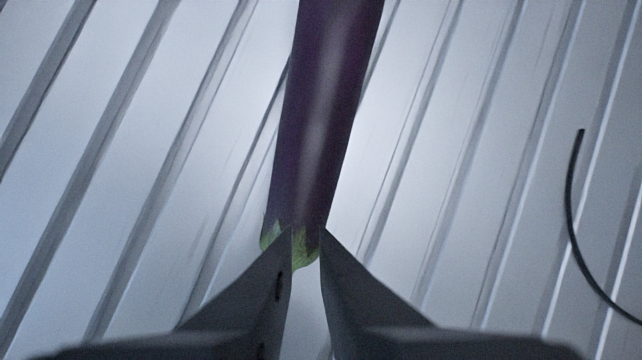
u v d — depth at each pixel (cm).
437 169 21.6
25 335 17.7
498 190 22.0
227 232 20.7
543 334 21.7
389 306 7.6
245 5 22.0
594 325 23.0
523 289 21.7
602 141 23.4
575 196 23.4
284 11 21.1
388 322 7.1
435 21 22.4
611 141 23.5
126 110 19.4
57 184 18.5
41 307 17.9
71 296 18.2
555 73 24.0
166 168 19.8
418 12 22.3
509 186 22.2
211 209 19.5
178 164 20.6
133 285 18.6
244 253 19.5
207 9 20.5
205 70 20.1
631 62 24.3
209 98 21.2
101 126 19.3
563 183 22.7
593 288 22.4
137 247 19.9
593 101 23.6
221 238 20.6
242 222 19.7
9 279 17.8
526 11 23.5
